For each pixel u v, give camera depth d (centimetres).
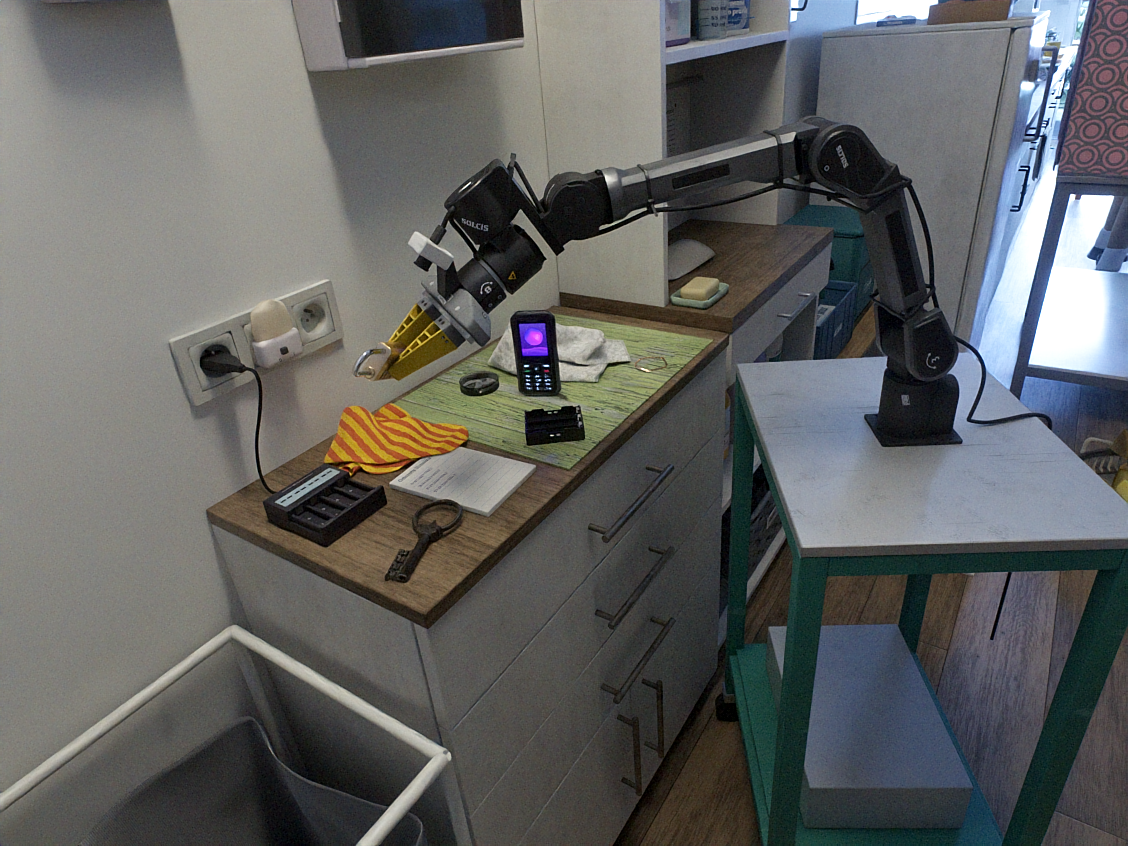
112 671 82.9
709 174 75.2
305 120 88.8
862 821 111.4
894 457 91.5
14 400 69.3
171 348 80.6
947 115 216.7
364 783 100.0
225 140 81.1
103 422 76.5
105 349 75.1
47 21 65.3
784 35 151.8
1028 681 159.4
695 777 145.5
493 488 86.3
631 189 74.8
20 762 76.6
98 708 82.4
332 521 79.8
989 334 316.8
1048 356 244.2
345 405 103.5
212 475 88.3
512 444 95.9
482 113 114.4
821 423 100.1
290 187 89.0
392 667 78.9
